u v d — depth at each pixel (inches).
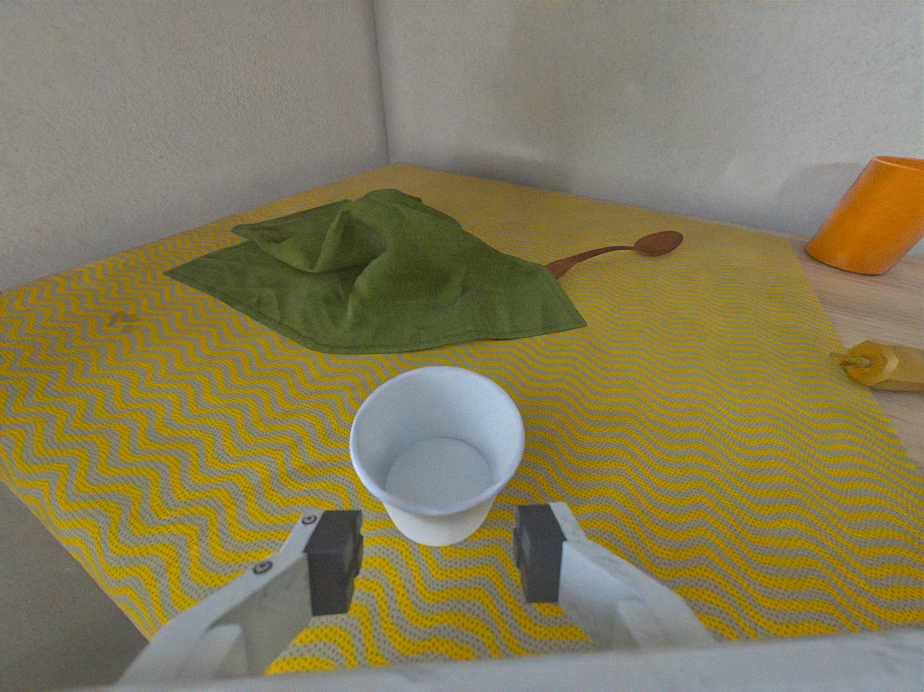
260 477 6.37
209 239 13.88
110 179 12.85
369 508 6.06
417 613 4.93
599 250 12.95
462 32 19.39
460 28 19.32
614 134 19.06
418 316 10.40
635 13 15.97
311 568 2.97
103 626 18.22
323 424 7.34
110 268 11.81
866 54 13.80
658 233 15.10
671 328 10.68
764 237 16.99
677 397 8.45
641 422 7.81
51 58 10.76
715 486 6.69
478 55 19.70
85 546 5.61
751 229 17.91
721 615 5.11
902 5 12.80
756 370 9.36
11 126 10.51
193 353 8.82
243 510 5.89
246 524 5.72
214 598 2.44
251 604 2.49
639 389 8.60
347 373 8.54
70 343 8.89
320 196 18.49
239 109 15.95
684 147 18.05
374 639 4.67
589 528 5.98
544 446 7.20
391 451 6.30
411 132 24.21
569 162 20.89
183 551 5.35
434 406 6.40
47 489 6.10
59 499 5.97
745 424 7.91
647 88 17.32
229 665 2.07
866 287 13.52
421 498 6.02
